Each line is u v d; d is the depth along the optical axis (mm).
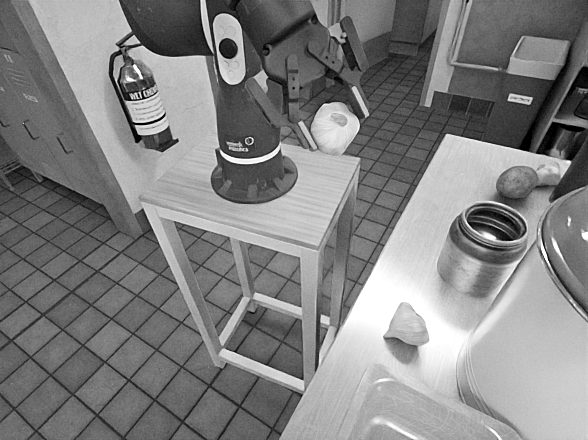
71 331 1591
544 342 316
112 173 1731
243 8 339
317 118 412
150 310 1657
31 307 1697
